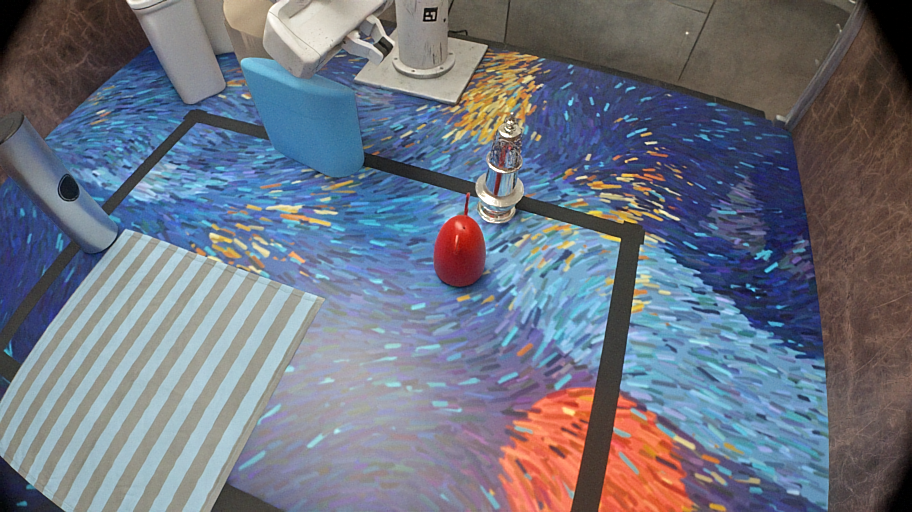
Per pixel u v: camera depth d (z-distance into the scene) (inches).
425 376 20.48
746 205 26.66
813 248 24.79
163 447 18.34
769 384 20.40
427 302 22.56
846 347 19.62
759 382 20.46
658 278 23.60
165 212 25.49
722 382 20.48
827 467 18.15
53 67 28.03
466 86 32.14
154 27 25.40
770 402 19.91
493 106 31.08
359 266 23.66
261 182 26.83
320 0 18.81
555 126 30.06
